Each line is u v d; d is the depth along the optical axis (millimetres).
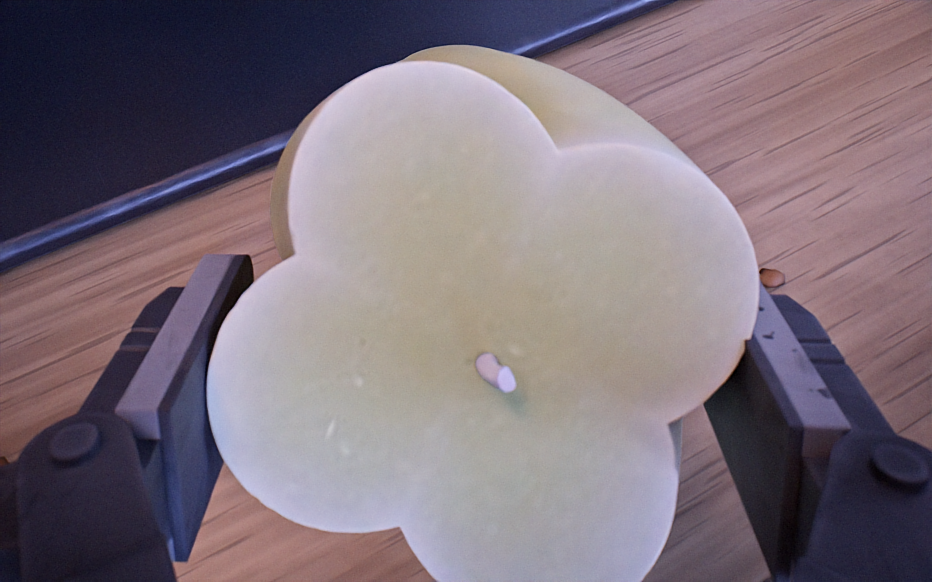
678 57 380
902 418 278
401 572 251
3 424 279
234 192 336
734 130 354
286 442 106
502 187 107
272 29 372
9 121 341
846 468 83
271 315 107
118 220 320
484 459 105
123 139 335
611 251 106
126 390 98
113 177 323
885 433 87
